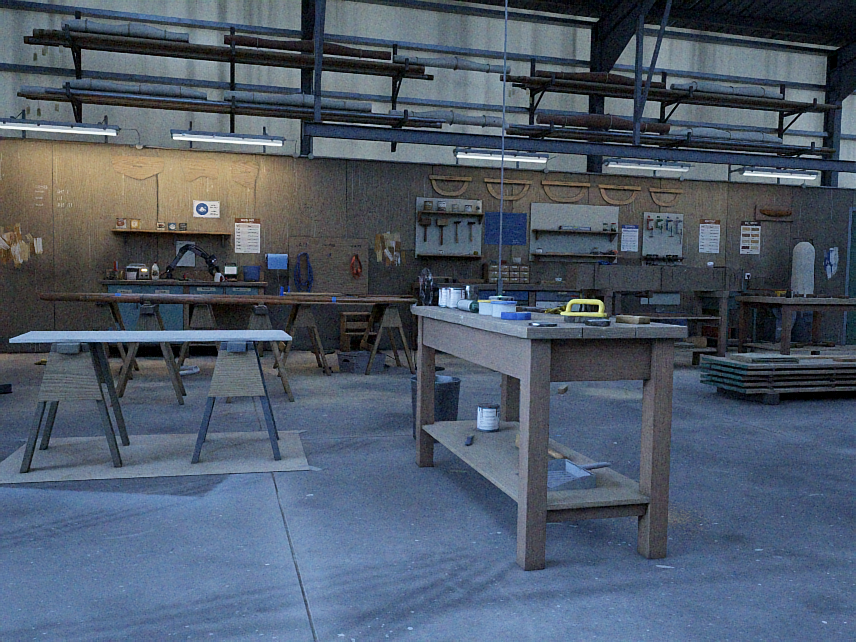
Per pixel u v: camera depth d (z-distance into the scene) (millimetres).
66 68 8544
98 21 8736
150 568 2456
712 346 10952
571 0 9790
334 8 9450
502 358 2705
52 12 8560
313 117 9013
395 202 9586
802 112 10706
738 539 2834
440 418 4360
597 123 9718
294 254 9265
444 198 9758
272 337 3876
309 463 3843
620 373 2565
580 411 5481
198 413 5136
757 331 11191
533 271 10159
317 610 2172
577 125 9703
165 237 8868
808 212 11298
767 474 3795
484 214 9723
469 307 3250
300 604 2209
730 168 10952
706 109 10970
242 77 9206
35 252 8505
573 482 2680
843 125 11646
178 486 3393
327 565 2507
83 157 8576
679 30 10765
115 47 8372
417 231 9667
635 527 2948
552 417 5226
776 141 10723
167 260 8891
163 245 8868
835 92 11391
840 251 11502
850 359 6273
